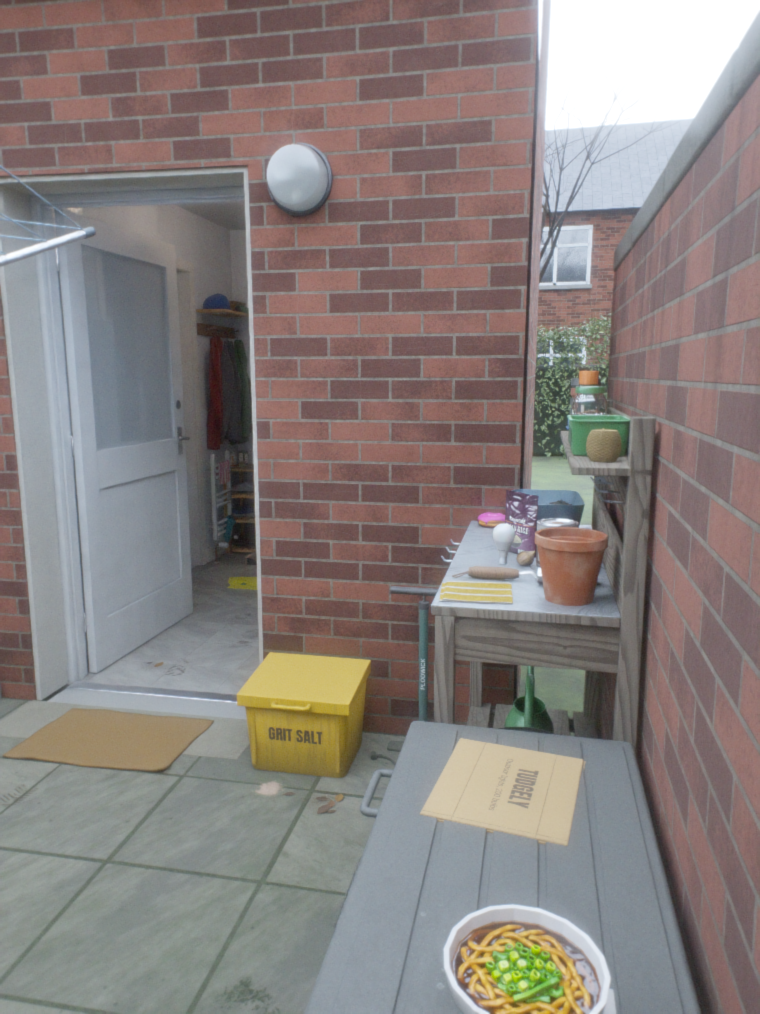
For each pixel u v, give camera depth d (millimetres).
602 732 2537
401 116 2512
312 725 2559
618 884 1164
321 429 2753
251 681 2657
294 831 2295
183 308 5141
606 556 1978
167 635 4001
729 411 982
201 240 5284
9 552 3118
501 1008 850
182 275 5103
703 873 1050
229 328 5746
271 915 1947
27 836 2286
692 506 1190
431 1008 941
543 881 1176
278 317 2715
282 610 2909
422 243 2567
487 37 2420
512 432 2612
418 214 2553
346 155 2570
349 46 2510
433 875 1180
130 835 2285
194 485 5350
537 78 2751
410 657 2833
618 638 1619
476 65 2440
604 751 1563
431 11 2441
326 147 2579
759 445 844
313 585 2865
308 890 2040
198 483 5348
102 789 2532
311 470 2788
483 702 2803
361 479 2754
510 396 2592
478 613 1662
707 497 1088
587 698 2622
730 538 952
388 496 2743
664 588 1418
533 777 1457
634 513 1556
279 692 2577
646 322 1812
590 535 1747
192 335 5168
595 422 1728
